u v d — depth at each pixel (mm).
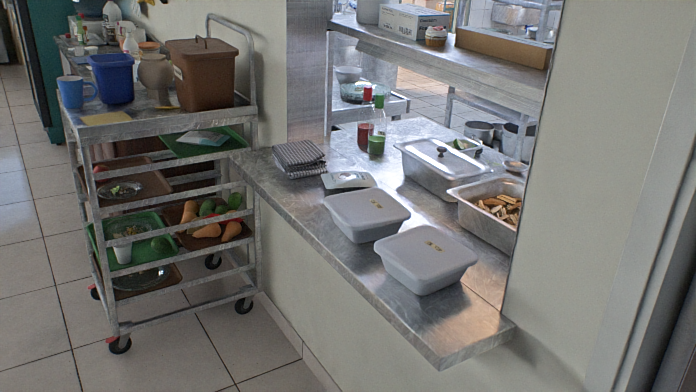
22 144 4364
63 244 3116
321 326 2173
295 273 2292
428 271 1286
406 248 1372
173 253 2363
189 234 2506
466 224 1597
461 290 1349
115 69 2182
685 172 860
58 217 3380
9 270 2879
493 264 1458
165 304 2682
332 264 1479
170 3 3043
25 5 3882
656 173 892
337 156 2068
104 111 2162
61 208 3481
